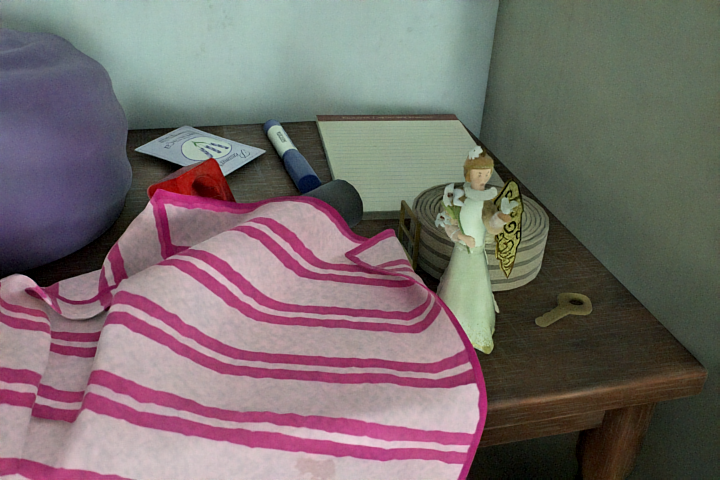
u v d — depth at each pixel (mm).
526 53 743
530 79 740
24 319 431
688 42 520
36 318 438
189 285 457
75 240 532
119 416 390
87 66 546
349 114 813
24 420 386
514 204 397
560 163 699
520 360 465
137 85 738
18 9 676
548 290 534
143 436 388
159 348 424
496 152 828
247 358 449
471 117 855
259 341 464
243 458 395
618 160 611
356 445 412
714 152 505
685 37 522
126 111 748
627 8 582
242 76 761
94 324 466
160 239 525
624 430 495
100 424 383
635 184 592
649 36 560
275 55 759
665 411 581
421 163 688
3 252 494
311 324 482
